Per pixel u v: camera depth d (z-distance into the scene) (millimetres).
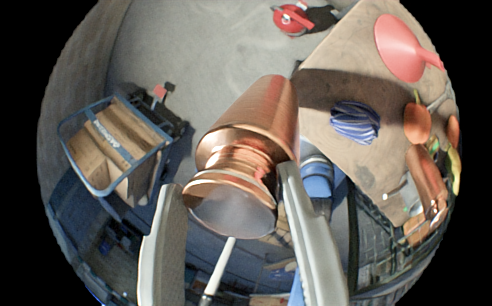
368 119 276
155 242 76
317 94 309
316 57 270
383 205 399
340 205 1471
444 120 193
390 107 266
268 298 1528
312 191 786
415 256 1172
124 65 1252
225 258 692
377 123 290
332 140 350
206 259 3380
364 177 371
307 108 330
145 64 1205
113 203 1468
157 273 62
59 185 2834
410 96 231
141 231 4020
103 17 631
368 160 346
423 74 182
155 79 1268
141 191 1305
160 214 91
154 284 56
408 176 307
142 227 3688
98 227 3092
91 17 432
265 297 1577
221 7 843
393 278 301
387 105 267
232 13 860
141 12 902
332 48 251
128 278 3042
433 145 231
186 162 1692
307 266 58
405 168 318
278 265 1981
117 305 1705
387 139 303
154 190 1456
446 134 192
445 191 122
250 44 964
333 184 829
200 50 1056
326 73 281
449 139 173
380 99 267
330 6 669
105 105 1633
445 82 129
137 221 3552
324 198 737
